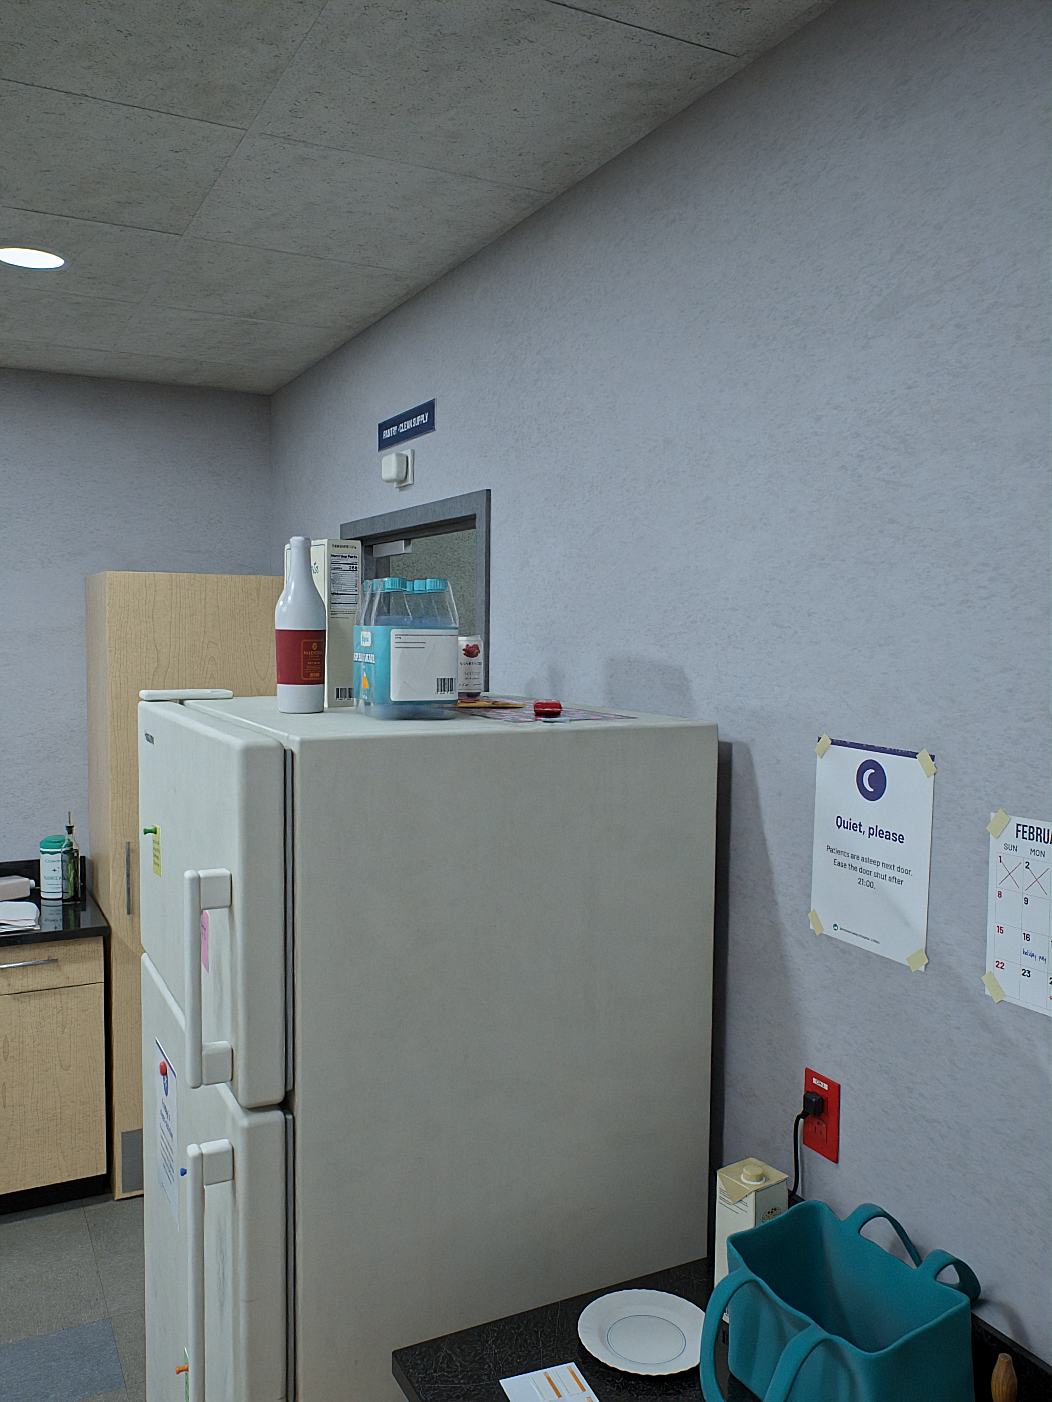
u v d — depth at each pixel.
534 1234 1.647
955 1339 1.247
